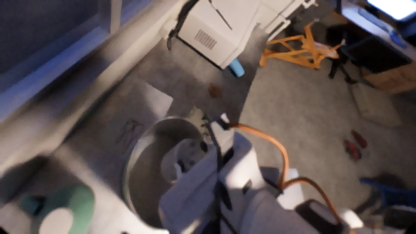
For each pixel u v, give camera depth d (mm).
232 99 1134
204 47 1194
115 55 728
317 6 2799
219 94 1125
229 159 330
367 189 2000
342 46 2617
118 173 781
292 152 1957
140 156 827
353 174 2043
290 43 2960
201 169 384
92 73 665
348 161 2111
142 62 1086
